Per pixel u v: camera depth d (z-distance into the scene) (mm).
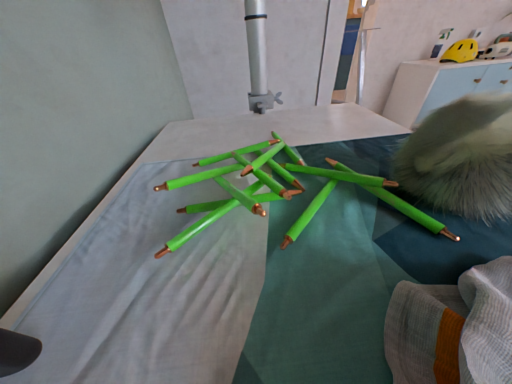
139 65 447
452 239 146
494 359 69
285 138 333
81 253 169
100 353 111
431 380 91
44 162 215
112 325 122
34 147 206
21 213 188
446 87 1383
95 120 296
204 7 648
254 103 457
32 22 219
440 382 90
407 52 1545
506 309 77
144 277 146
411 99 1524
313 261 146
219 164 276
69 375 104
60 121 239
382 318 113
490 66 1317
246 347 107
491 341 71
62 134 240
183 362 104
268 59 763
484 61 1297
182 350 109
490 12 1425
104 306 131
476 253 140
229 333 113
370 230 164
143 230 185
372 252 148
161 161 298
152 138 469
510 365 69
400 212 178
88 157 275
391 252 146
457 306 114
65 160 240
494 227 157
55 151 229
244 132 371
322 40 740
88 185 269
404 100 1591
